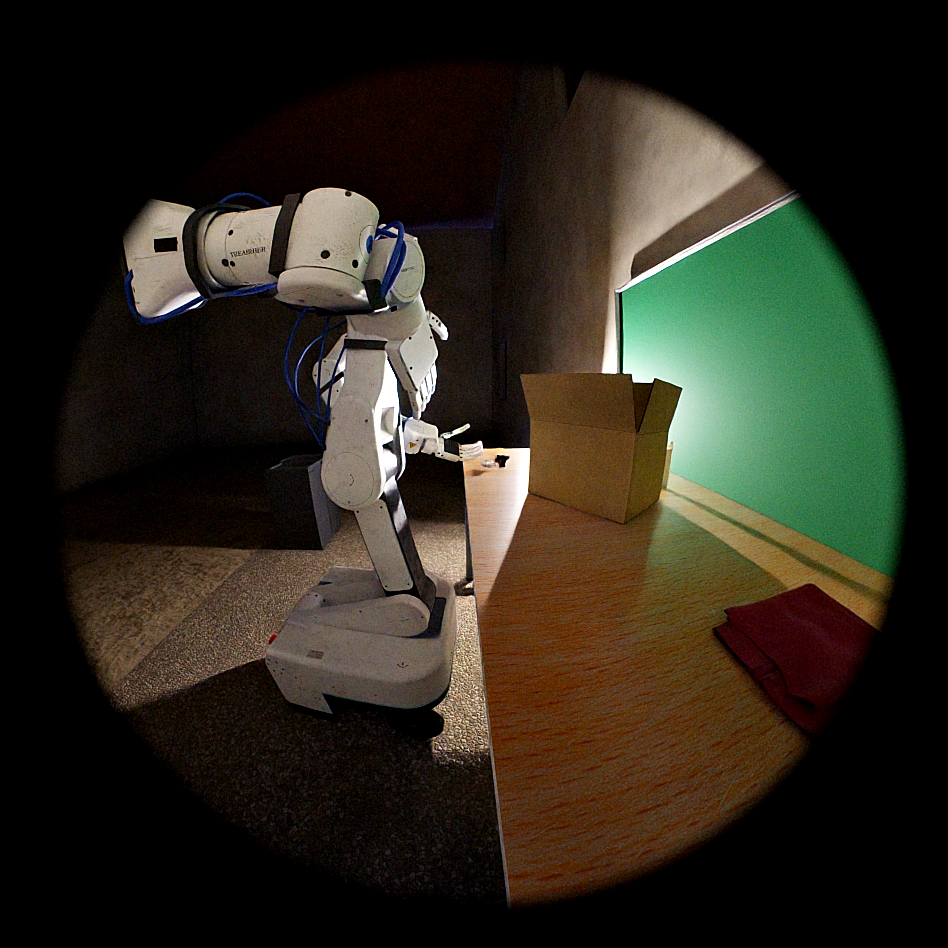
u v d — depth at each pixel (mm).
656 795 125
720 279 645
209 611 1152
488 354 7008
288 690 686
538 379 681
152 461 5093
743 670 211
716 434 798
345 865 345
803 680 161
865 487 322
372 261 237
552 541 553
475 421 7465
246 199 3872
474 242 6109
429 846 415
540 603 378
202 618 1089
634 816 115
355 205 171
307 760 597
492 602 384
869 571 292
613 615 341
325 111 2576
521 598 391
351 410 590
